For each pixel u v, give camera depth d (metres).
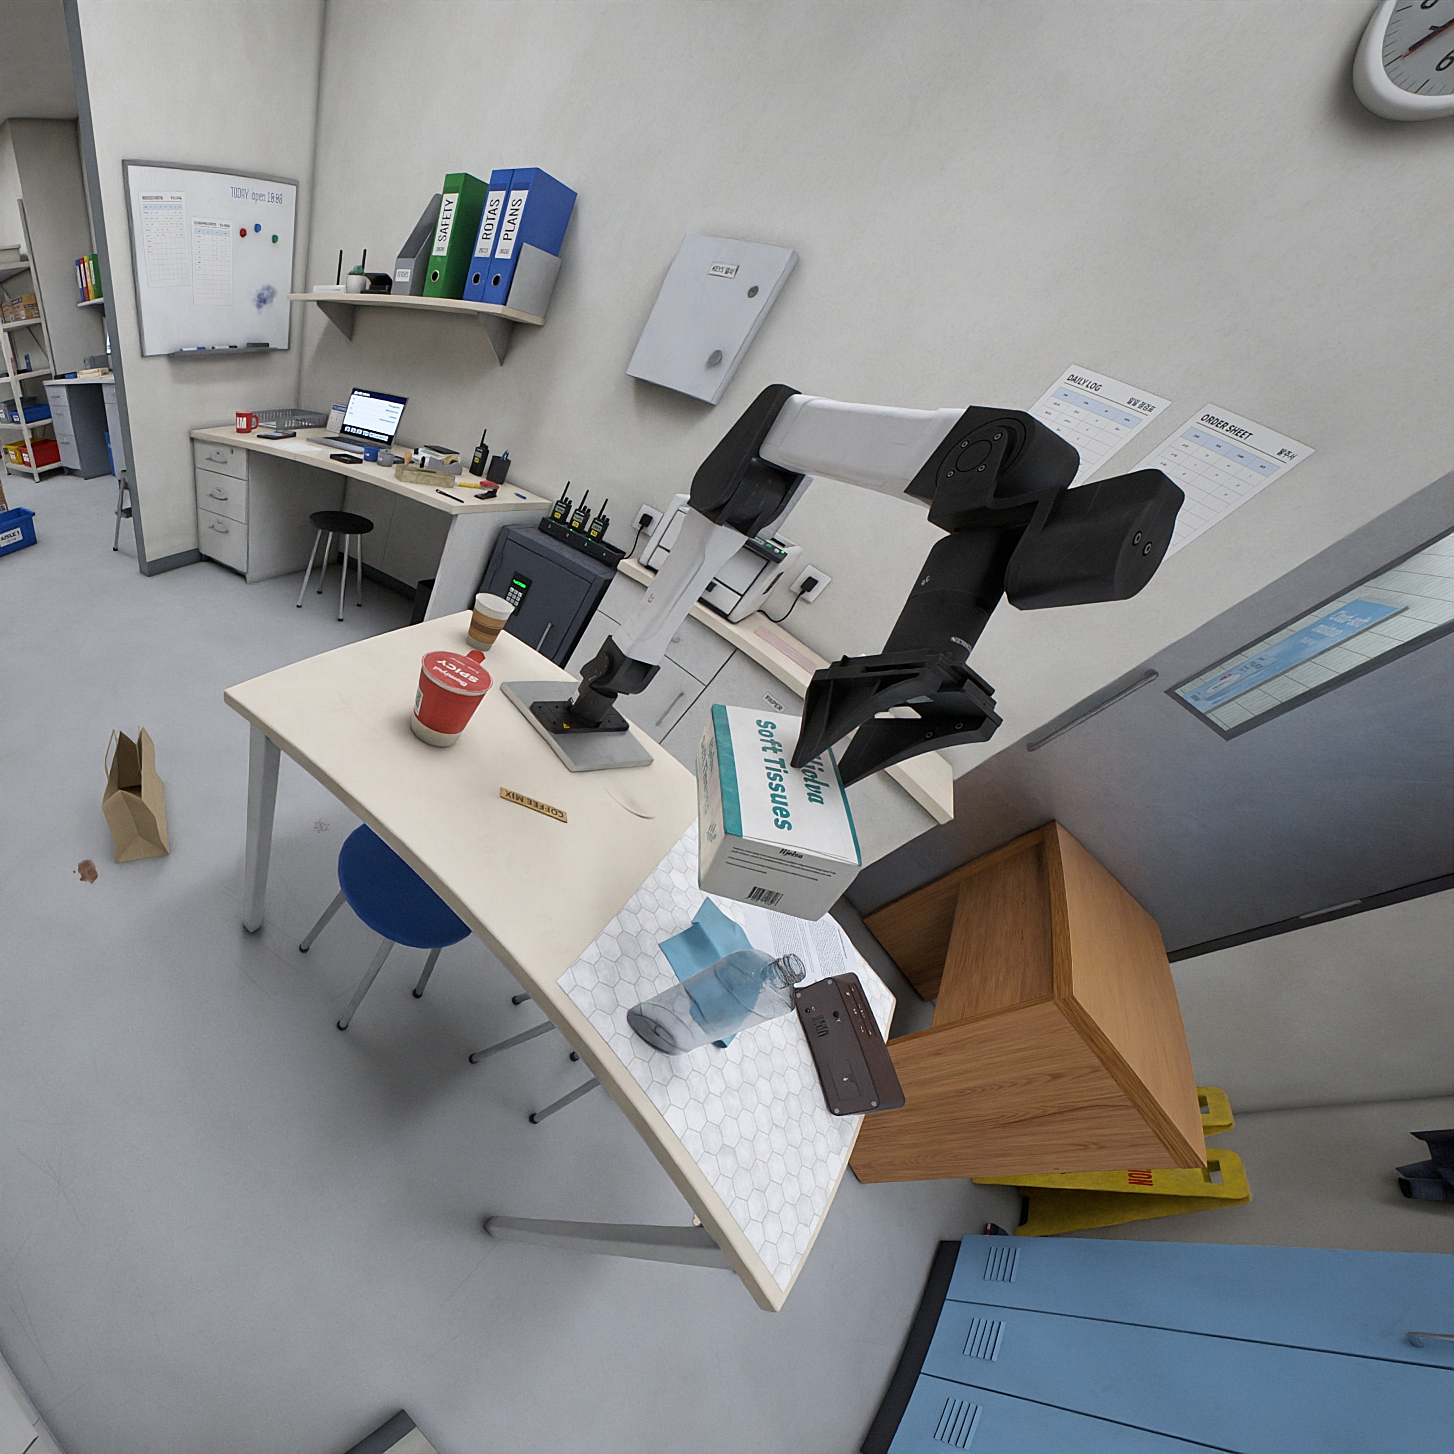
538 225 0.567
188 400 1.475
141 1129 1.125
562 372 0.885
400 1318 0.936
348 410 1.391
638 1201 0.989
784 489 0.241
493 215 0.577
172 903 1.356
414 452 1.314
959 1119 0.624
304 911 1.335
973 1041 0.570
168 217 0.826
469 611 0.784
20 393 3.167
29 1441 0.698
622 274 0.591
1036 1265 0.513
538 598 1.288
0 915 1.362
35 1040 1.214
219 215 0.861
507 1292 0.938
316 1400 0.873
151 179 0.715
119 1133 1.122
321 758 0.598
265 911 1.338
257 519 1.832
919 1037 0.685
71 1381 0.899
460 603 1.515
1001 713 0.524
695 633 0.925
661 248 0.498
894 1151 0.795
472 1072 1.149
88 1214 1.050
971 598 0.128
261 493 1.717
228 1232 1.030
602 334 0.732
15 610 2.142
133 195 0.741
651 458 0.886
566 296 0.715
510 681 0.660
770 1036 0.430
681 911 0.502
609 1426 0.776
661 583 0.389
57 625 2.028
